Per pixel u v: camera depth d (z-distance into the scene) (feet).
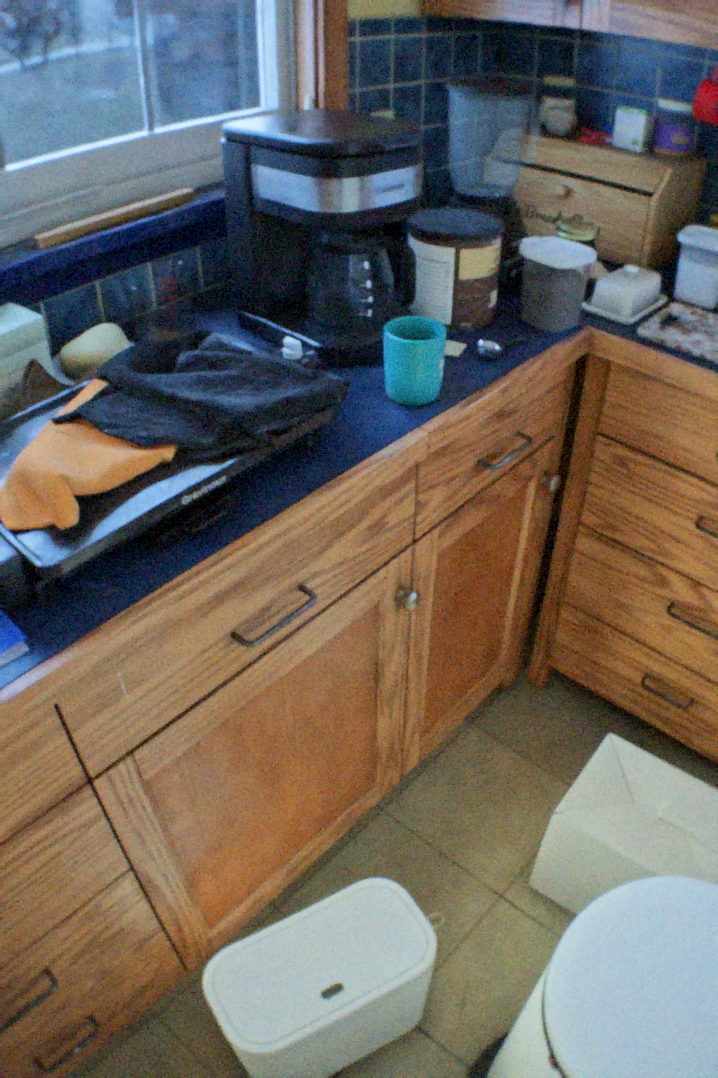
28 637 2.320
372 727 4.295
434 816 5.100
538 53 5.350
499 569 4.705
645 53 4.814
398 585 3.736
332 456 3.108
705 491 4.115
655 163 4.584
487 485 4.063
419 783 5.311
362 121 3.398
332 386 2.968
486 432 3.758
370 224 3.315
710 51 4.503
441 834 4.989
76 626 2.363
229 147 3.432
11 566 2.238
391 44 4.689
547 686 5.993
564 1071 2.243
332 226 3.252
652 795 4.203
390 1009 3.398
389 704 4.256
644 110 4.640
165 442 2.680
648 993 2.352
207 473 2.655
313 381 3.014
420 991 3.470
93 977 3.160
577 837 4.075
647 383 4.059
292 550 2.968
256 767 3.519
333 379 3.000
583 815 4.095
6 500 2.480
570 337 4.018
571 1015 2.325
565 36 5.135
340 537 3.180
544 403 4.127
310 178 3.149
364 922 3.458
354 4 4.329
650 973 2.410
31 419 2.959
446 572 4.153
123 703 2.589
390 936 3.401
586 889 4.276
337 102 4.548
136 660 2.553
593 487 4.651
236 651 2.967
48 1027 3.046
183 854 3.359
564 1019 2.320
